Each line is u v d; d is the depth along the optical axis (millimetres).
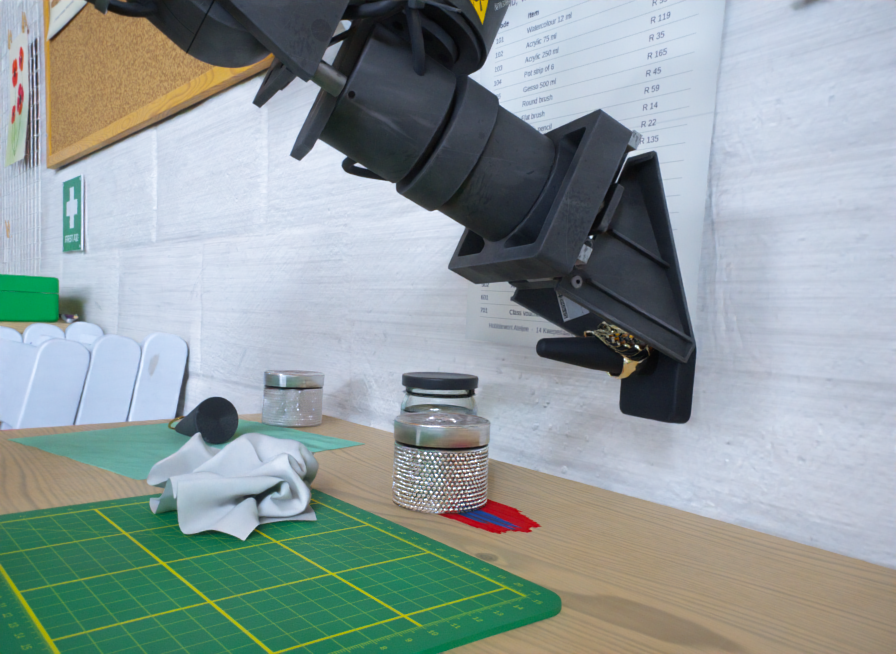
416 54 316
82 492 440
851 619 299
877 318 385
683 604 302
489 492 468
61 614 266
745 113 440
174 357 1100
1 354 1299
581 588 312
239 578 301
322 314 814
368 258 747
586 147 326
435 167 330
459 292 637
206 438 583
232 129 997
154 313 1241
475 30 333
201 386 1083
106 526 366
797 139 418
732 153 447
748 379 436
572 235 325
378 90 315
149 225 1257
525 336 567
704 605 302
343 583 298
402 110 319
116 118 1341
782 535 422
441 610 276
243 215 976
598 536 386
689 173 460
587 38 524
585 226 328
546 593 297
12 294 1421
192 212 1113
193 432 588
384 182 725
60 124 1642
